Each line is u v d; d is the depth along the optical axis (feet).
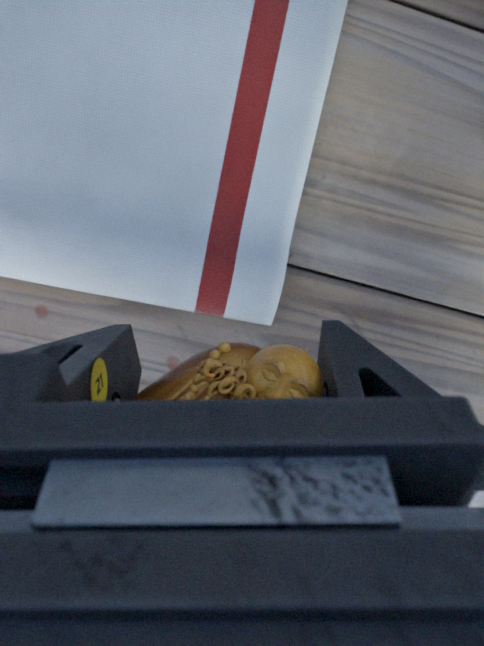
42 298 0.946
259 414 0.191
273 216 0.908
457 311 1.008
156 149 0.866
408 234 0.952
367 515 0.167
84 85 0.832
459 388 1.049
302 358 0.331
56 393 0.225
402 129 0.898
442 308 1.000
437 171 0.922
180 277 0.899
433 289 0.985
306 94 0.856
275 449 0.182
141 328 0.974
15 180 0.863
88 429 0.188
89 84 0.832
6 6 0.794
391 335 1.007
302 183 0.896
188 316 0.972
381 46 0.858
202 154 0.872
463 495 0.203
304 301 0.977
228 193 0.893
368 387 0.334
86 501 0.174
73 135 0.852
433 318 1.002
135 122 0.852
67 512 0.171
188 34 0.820
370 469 0.180
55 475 0.183
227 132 0.865
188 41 0.823
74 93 0.834
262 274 0.906
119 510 0.171
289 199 0.902
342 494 0.173
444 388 1.047
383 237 0.951
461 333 1.015
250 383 0.328
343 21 0.844
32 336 0.965
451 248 0.964
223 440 0.182
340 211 0.933
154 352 0.989
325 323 0.364
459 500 0.206
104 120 0.848
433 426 0.184
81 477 0.182
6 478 0.211
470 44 0.866
